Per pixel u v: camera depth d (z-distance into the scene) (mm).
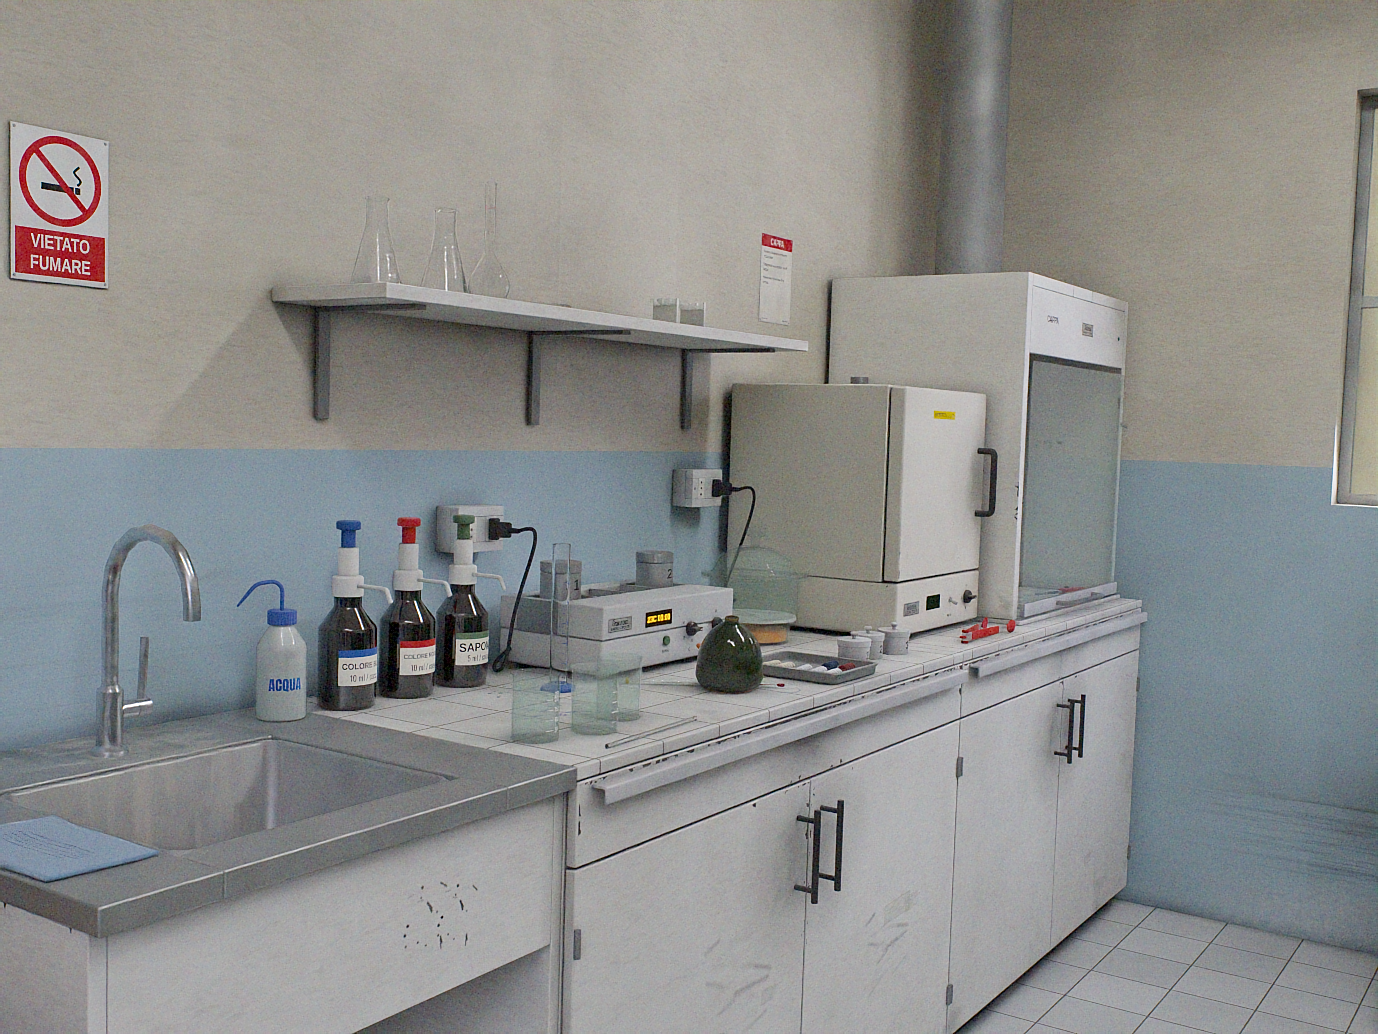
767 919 2310
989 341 3388
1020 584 4171
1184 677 4003
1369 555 3722
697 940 2133
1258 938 3844
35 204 1830
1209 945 3779
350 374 2303
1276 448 3841
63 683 1911
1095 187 4089
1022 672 3235
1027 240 4210
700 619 2707
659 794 2021
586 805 1878
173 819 1840
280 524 2202
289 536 2219
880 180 3845
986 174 3730
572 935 1875
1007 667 3080
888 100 3854
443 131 2444
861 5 3689
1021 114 4204
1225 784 3952
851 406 3062
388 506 2393
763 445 3191
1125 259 4049
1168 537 4013
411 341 2412
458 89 2468
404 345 2399
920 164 4049
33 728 1879
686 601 2662
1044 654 3275
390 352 2373
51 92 1842
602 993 1936
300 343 2212
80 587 1923
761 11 3281
